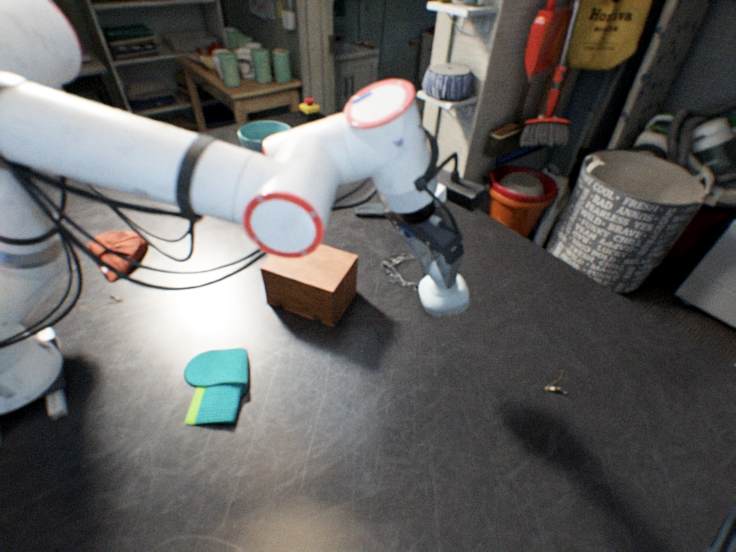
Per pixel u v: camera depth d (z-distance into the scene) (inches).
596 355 33.02
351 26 118.06
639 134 69.54
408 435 27.30
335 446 26.56
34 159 14.07
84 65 93.34
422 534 22.89
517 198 59.85
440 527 23.19
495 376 31.14
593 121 63.99
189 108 127.54
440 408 28.91
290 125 67.73
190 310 35.27
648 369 32.13
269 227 14.78
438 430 27.65
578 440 27.44
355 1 114.51
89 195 15.35
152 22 109.25
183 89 116.82
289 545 22.27
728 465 26.49
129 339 32.65
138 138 13.93
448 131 60.96
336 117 17.50
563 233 61.35
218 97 91.50
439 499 24.32
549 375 31.38
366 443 26.79
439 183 21.74
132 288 37.09
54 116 13.55
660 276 63.45
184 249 41.67
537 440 27.34
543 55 52.42
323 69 86.37
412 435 27.31
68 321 33.86
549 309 36.85
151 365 30.84
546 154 76.39
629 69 63.92
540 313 36.43
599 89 63.64
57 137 13.56
